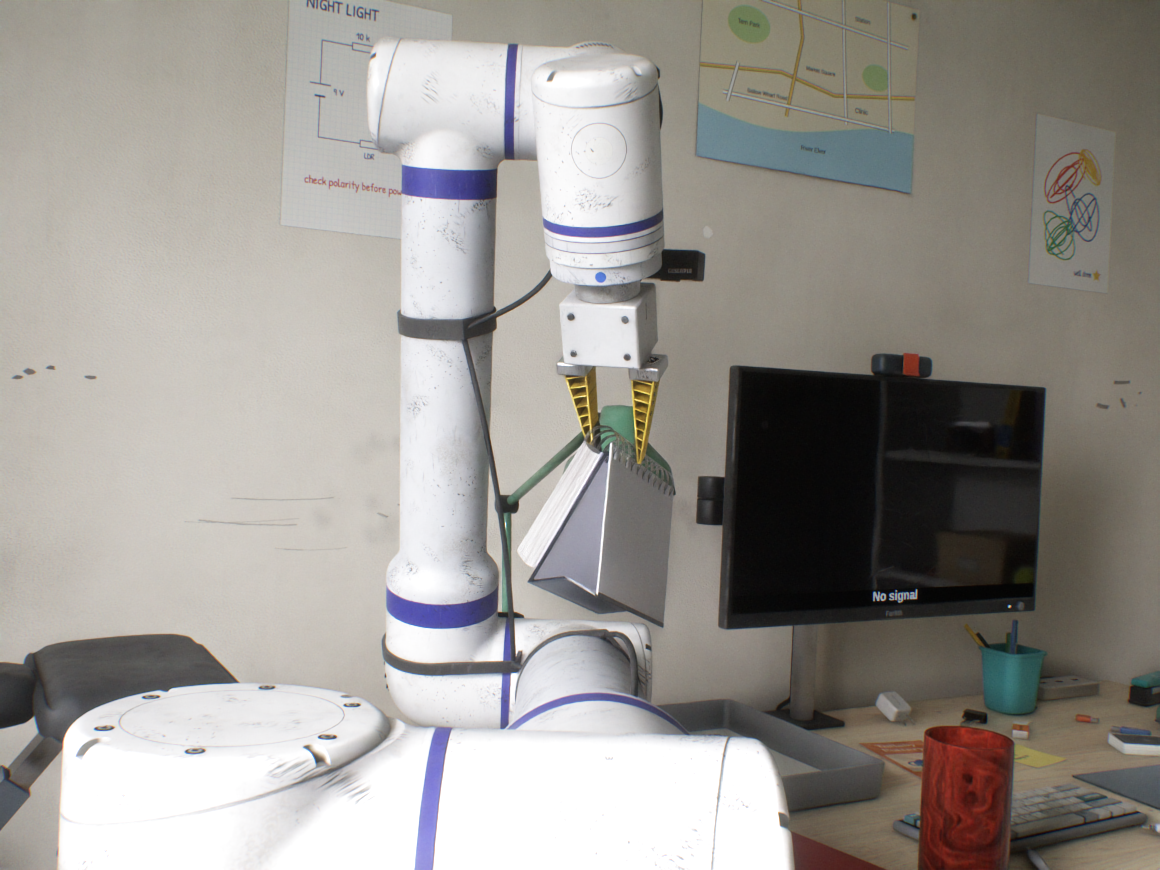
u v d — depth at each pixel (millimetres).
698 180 1708
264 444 1418
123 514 1343
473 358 1077
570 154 901
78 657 1023
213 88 1376
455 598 1124
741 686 1777
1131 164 2169
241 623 1412
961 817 1103
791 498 1448
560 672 930
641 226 933
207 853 514
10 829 1298
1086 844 1283
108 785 521
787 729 1569
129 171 1334
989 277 2002
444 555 1122
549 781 559
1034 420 1652
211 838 515
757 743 603
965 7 1954
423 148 1017
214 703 614
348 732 571
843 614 1495
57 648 1059
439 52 1001
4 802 960
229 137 1386
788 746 1564
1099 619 2169
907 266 1910
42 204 1292
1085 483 2137
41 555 1304
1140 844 1290
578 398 1054
